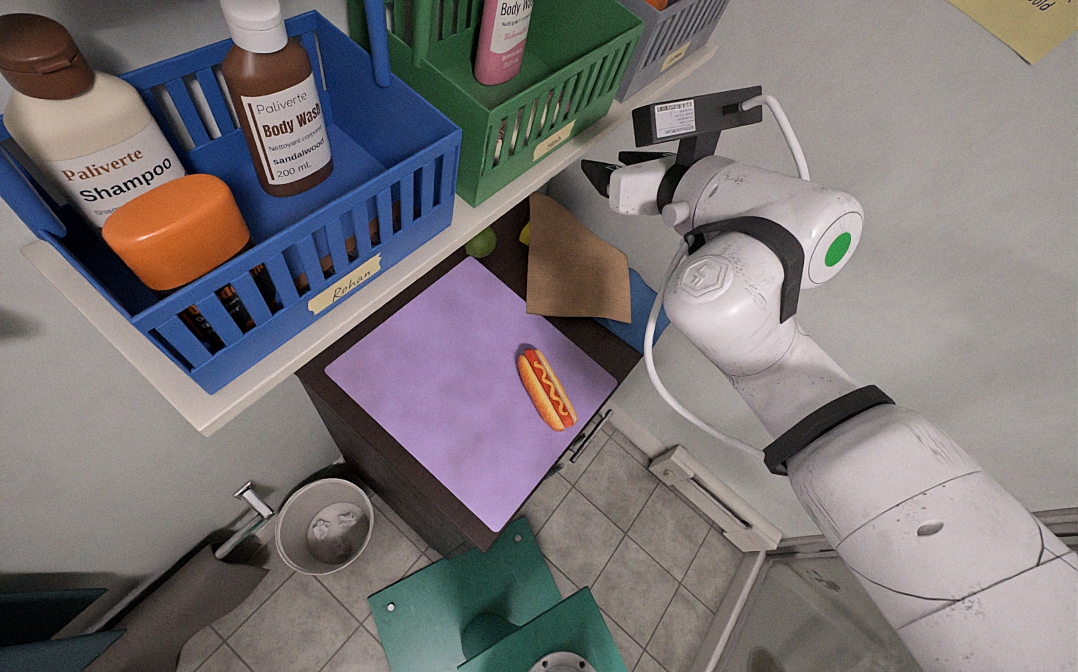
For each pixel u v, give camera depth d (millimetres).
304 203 413
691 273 338
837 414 318
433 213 402
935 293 764
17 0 262
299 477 1184
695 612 1501
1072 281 646
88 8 287
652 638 1437
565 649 688
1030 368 747
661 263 1092
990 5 535
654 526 1591
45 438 482
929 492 223
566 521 1528
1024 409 792
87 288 342
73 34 290
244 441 824
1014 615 191
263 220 396
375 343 794
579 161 1052
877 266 794
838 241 330
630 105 595
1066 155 573
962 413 865
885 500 231
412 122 379
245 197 401
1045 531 211
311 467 1204
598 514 1563
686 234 382
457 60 539
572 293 915
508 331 866
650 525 1589
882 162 696
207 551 889
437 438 750
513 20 484
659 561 1544
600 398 852
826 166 746
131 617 824
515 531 1465
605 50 450
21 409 438
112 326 335
